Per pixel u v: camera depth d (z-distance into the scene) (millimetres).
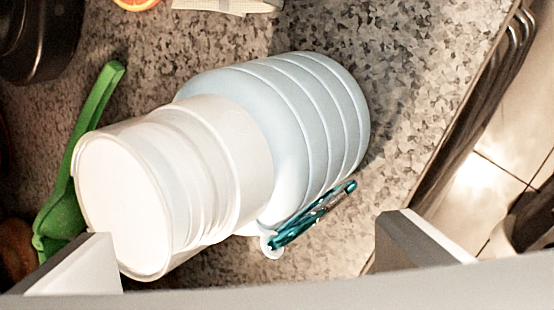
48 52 328
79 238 102
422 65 208
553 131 966
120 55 327
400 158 227
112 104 349
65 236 376
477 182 1101
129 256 154
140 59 316
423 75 209
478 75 206
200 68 286
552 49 922
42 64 333
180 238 151
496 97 418
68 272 82
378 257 109
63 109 395
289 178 173
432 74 206
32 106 429
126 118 343
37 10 307
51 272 80
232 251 317
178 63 295
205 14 271
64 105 392
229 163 156
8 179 519
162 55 302
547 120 968
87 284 91
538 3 912
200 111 161
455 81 201
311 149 179
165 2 287
